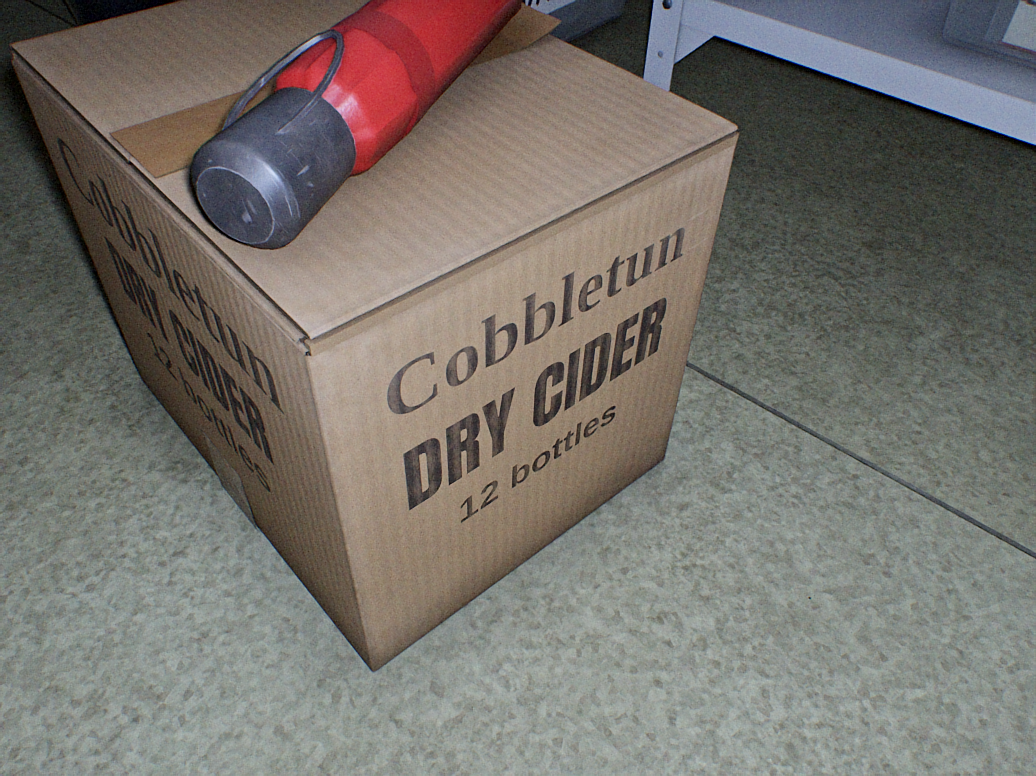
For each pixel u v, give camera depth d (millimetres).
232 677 467
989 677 477
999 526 550
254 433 416
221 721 450
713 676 474
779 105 949
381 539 396
